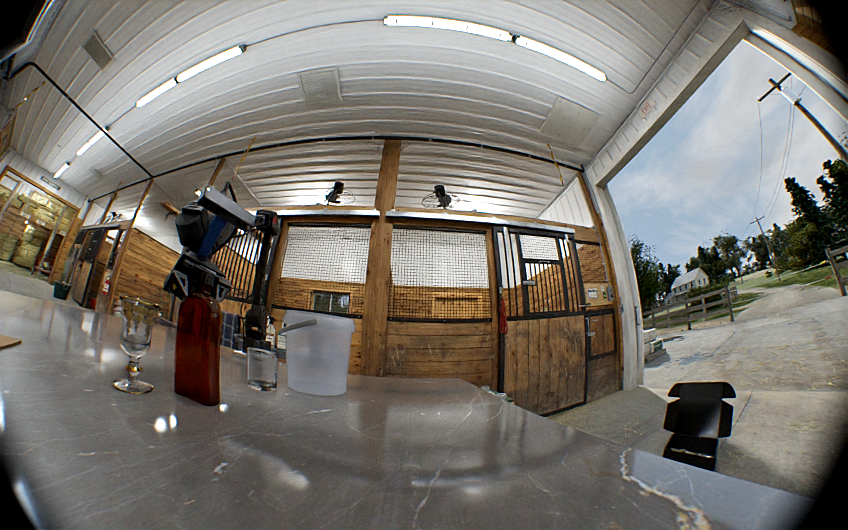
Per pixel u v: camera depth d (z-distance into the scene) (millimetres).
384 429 293
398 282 6073
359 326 2171
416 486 141
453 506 108
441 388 640
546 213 4565
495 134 2840
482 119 2616
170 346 379
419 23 1347
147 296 2755
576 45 1287
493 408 396
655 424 821
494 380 2036
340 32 1443
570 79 1722
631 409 1277
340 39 1525
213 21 818
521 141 2885
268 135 2674
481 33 1395
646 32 745
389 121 2708
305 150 3122
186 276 237
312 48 1561
